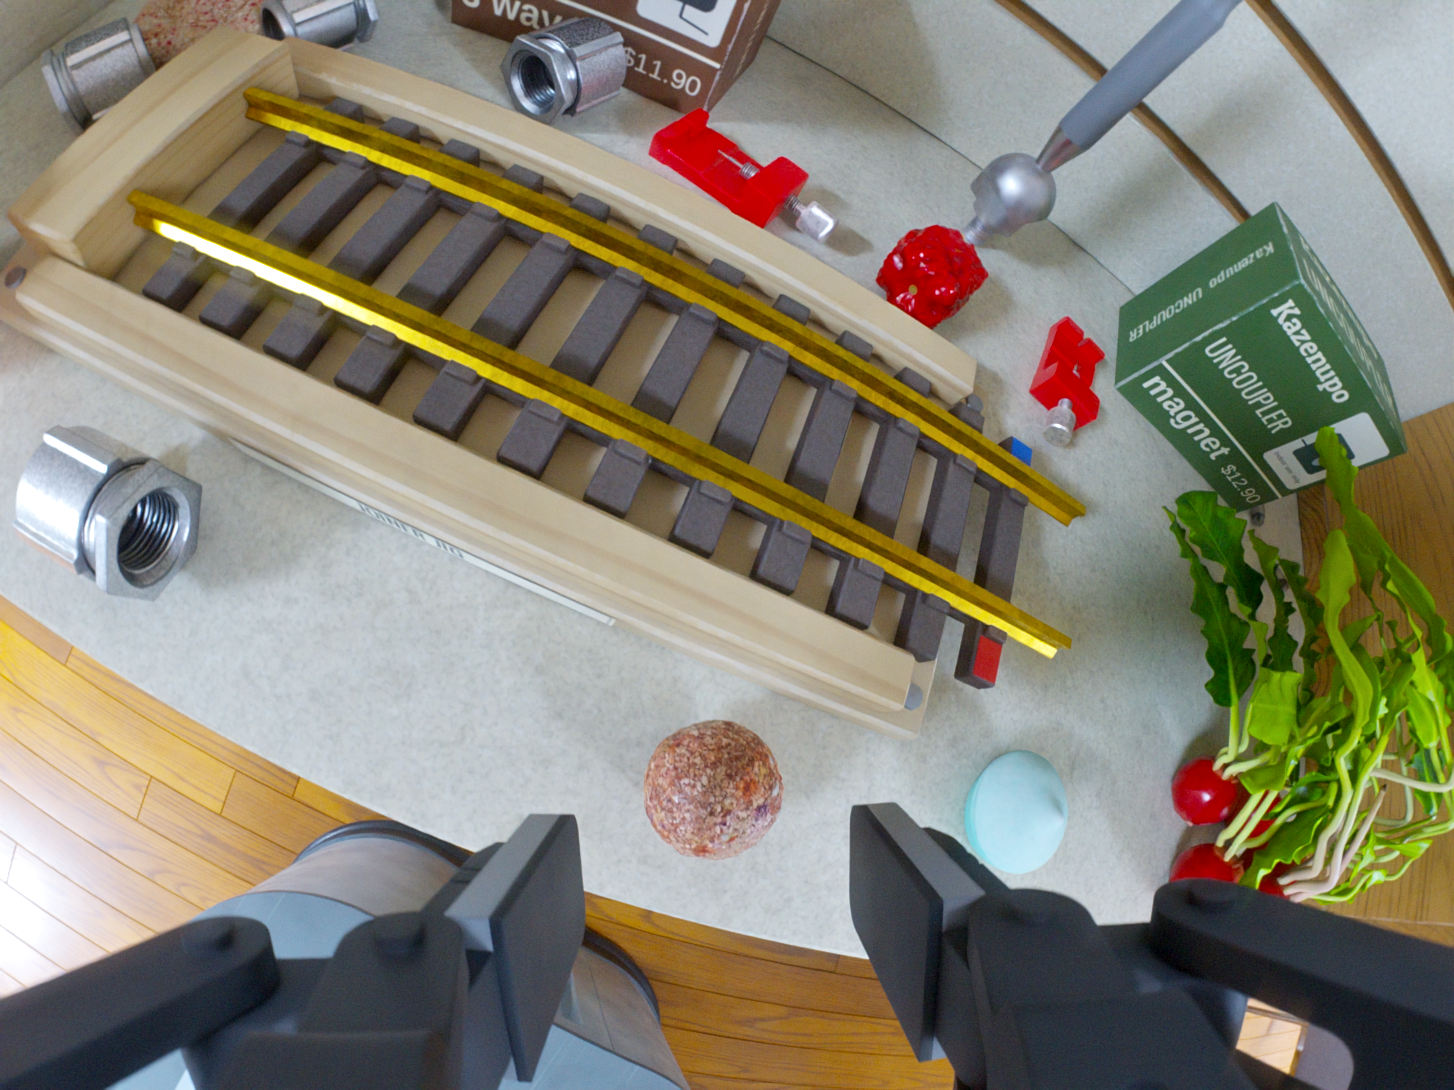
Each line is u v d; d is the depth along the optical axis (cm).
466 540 12.9
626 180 15.5
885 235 22.5
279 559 12.1
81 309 8.8
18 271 8.6
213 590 11.2
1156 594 24.1
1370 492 28.9
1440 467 24.4
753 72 22.5
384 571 13.1
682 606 13.3
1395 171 17.1
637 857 13.9
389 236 12.8
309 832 53.0
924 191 24.5
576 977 46.8
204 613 11.0
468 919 5.2
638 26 16.8
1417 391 25.4
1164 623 23.9
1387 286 21.5
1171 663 23.6
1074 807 19.6
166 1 11.2
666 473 14.8
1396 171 16.7
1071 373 22.6
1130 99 15.9
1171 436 27.1
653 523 14.8
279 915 29.1
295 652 11.8
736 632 13.7
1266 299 18.6
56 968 34.9
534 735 13.7
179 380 9.8
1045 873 18.4
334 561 12.6
